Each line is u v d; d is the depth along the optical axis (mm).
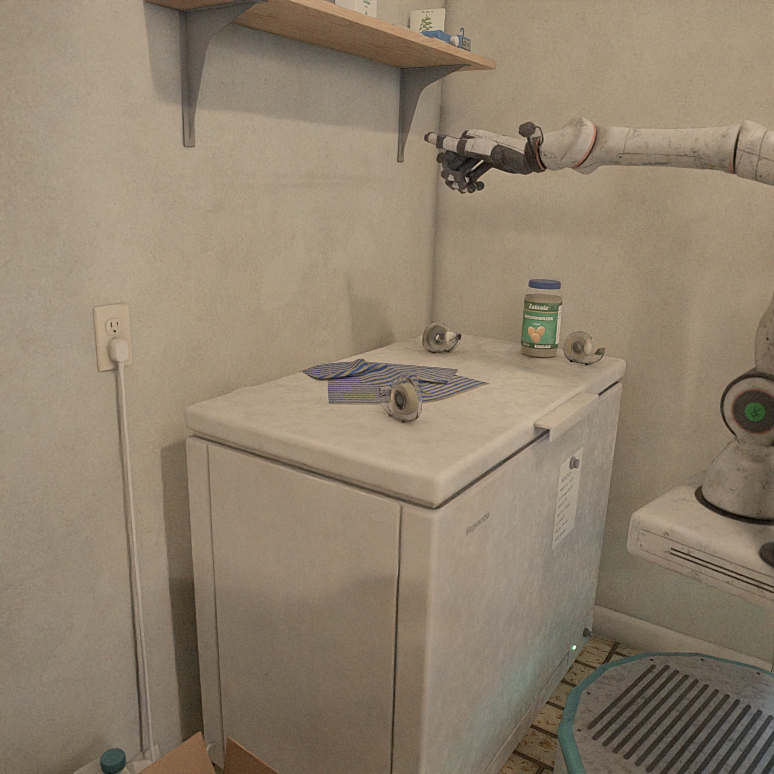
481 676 1315
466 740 1311
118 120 1180
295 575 1234
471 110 1957
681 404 1812
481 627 1269
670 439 1847
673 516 1140
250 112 1421
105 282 1216
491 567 1256
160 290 1317
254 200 1475
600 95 1759
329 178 1662
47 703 1261
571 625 1794
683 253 1731
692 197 1692
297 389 1428
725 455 1143
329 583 1191
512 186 1939
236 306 1486
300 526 1201
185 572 1497
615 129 1205
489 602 1279
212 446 1284
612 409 1748
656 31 1655
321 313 1727
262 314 1556
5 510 1134
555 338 1740
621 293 1837
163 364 1353
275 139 1493
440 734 1200
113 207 1203
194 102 1277
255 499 1249
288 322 1632
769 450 1111
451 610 1143
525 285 1980
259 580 1291
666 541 1114
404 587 1101
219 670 1430
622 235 1804
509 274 2000
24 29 1022
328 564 1183
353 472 1108
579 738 1323
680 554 1101
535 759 1608
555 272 1924
